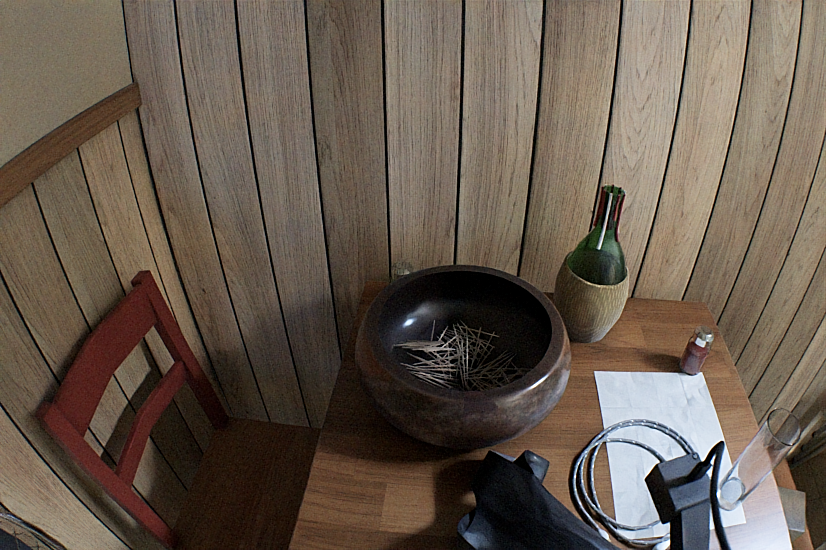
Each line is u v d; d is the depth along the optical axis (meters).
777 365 0.987
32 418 0.552
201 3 0.664
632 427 0.641
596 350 0.773
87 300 0.709
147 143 0.835
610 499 0.551
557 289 0.771
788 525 0.571
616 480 0.573
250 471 0.898
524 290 0.704
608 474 0.582
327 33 0.690
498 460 0.546
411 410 0.556
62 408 0.540
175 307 1.021
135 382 0.861
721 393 0.674
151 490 0.888
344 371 0.748
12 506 0.468
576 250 0.738
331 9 0.665
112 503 0.740
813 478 1.168
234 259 0.984
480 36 0.669
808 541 0.634
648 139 0.725
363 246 0.927
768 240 0.791
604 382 0.715
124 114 0.733
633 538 0.499
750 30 0.565
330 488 0.582
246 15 0.677
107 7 0.621
